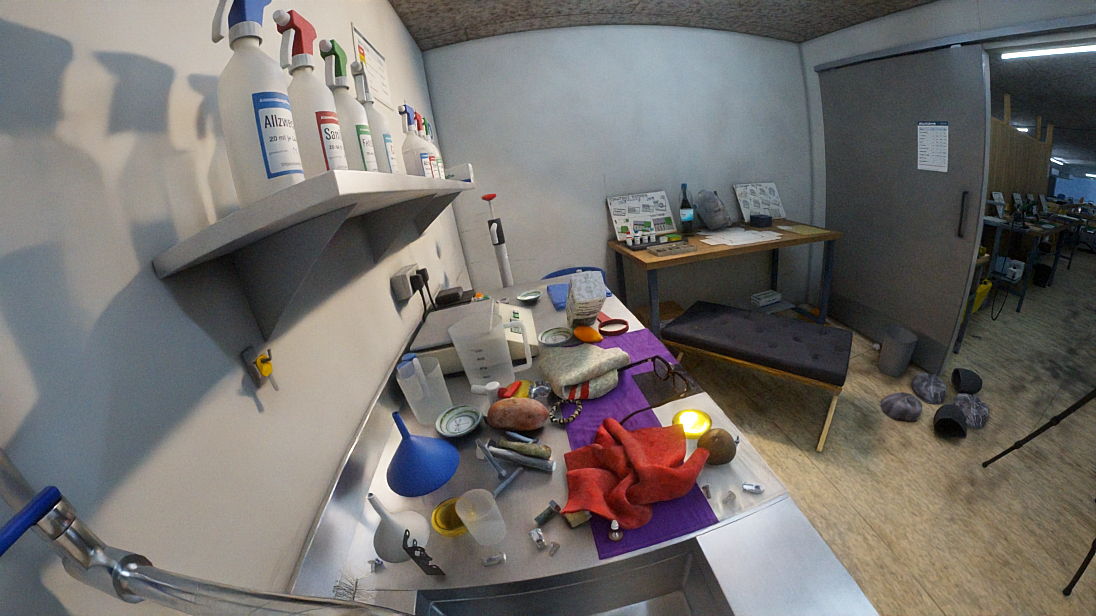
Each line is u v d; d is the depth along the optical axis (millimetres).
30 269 72
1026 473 620
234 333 305
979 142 805
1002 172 1635
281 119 223
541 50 1721
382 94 919
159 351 194
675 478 396
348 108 391
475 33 1559
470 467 541
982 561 504
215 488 224
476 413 657
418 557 338
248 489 268
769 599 255
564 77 1810
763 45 1782
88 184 115
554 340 907
